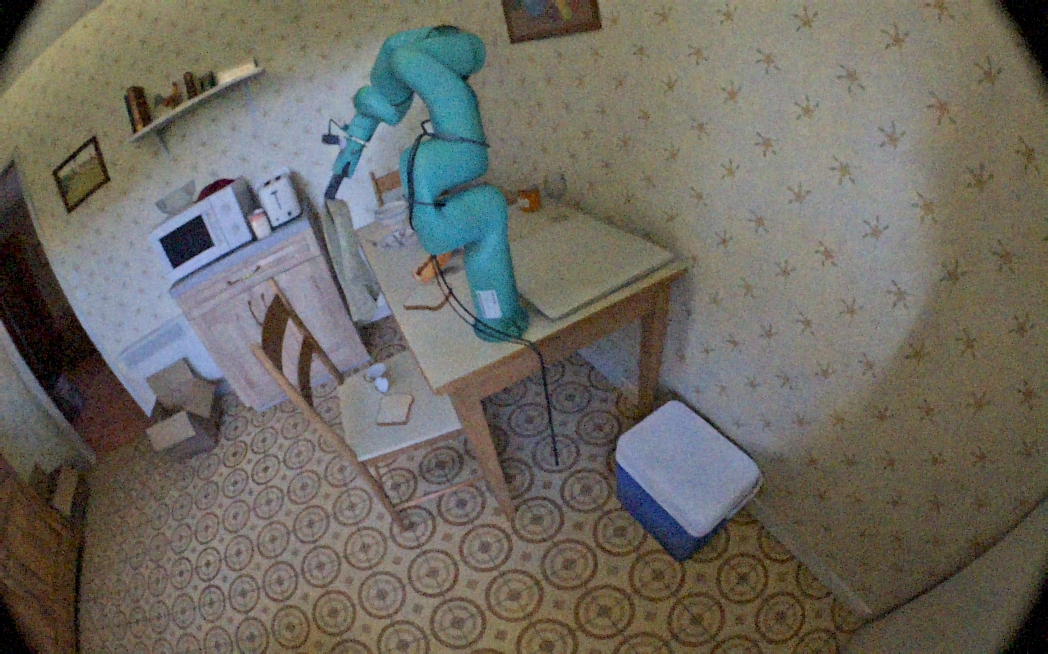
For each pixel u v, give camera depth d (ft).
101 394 7.428
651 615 3.034
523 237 3.960
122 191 3.891
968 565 0.985
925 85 0.899
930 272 1.340
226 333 4.989
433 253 2.236
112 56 2.565
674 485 3.039
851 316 1.989
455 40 1.818
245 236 4.585
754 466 2.983
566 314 2.837
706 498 2.874
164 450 4.963
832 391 2.312
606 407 5.220
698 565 3.331
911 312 1.539
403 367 4.147
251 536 4.122
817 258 2.098
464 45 1.842
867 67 1.167
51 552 2.328
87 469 5.021
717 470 3.051
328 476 4.886
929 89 0.889
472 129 1.949
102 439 5.846
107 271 4.249
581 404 5.332
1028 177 0.509
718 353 3.397
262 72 4.149
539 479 4.527
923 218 1.276
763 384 2.990
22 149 1.950
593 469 4.516
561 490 4.365
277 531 4.199
